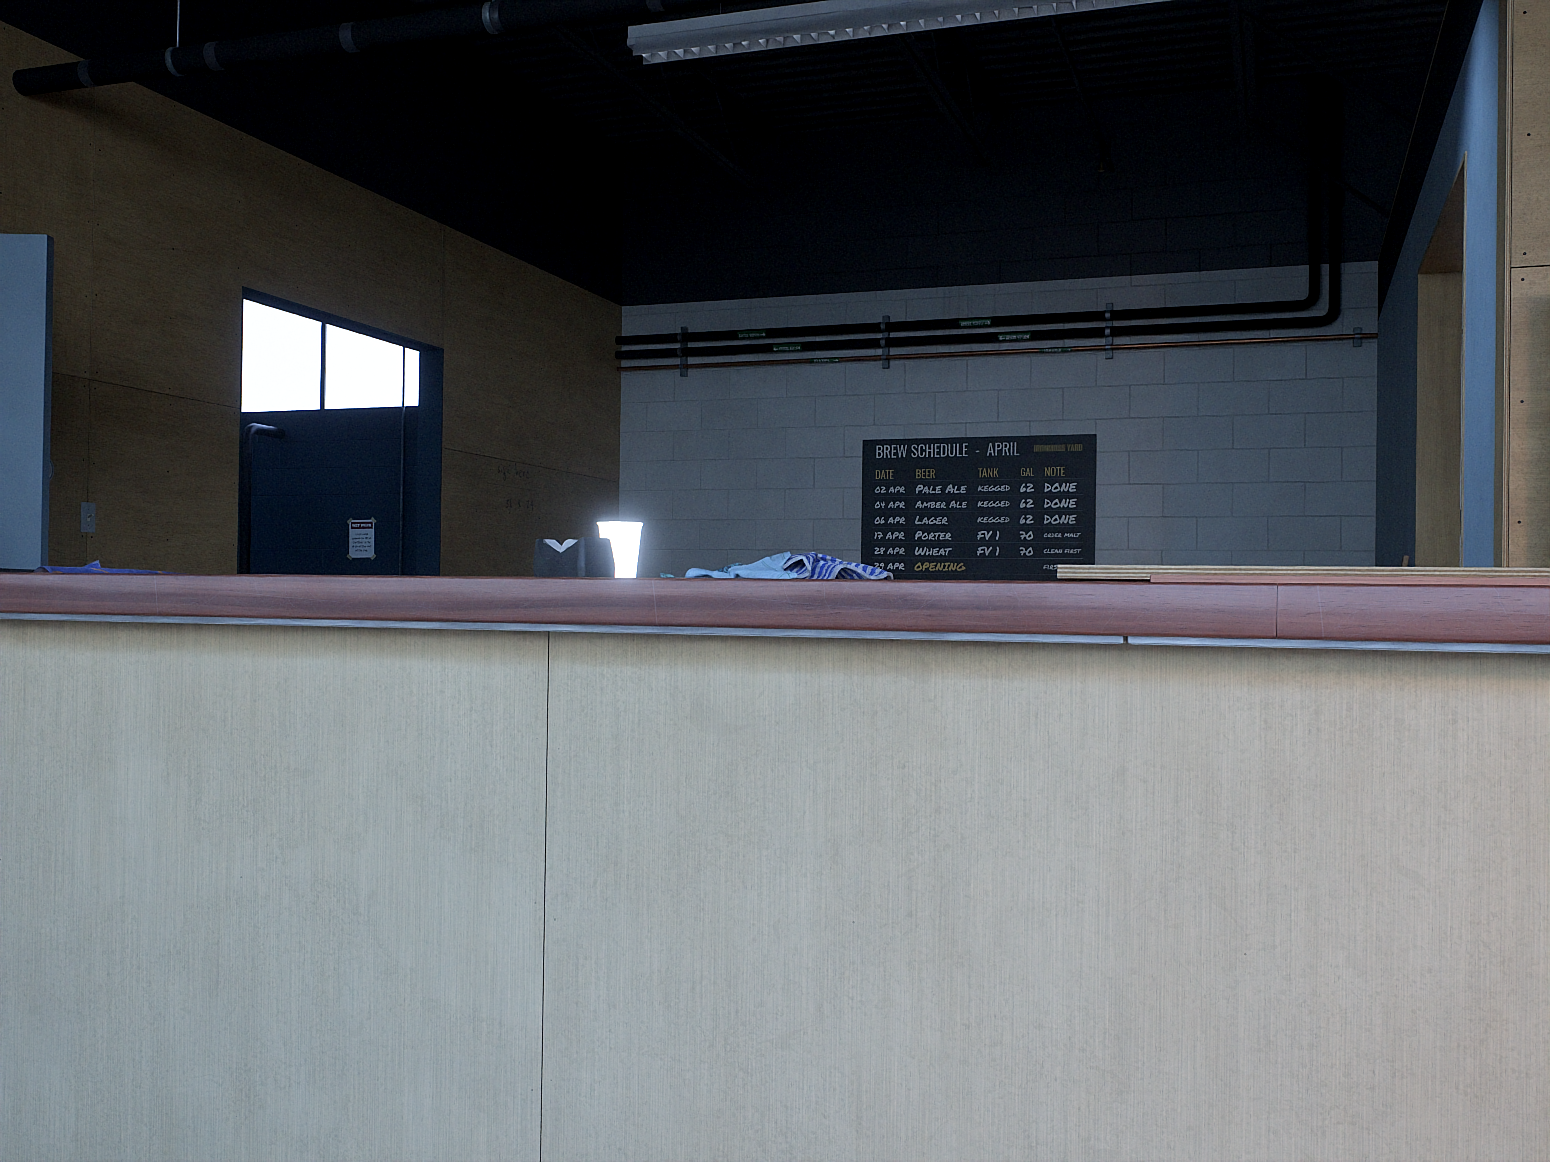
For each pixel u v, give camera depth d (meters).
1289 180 8.573
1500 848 1.363
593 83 8.766
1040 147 9.068
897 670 1.561
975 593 1.422
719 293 9.777
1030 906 1.509
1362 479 8.416
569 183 9.271
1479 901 1.369
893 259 9.375
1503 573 1.729
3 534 4.223
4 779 1.977
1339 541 8.452
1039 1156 1.503
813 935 1.588
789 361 9.523
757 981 1.609
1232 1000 1.441
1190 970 1.455
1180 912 1.459
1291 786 1.426
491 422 8.382
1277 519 8.568
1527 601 1.260
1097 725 1.489
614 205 9.894
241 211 6.360
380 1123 1.769
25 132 5.267
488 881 1.724
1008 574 9.078
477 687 1.733
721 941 1.624
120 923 1.907
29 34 5.280
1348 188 7.707
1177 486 8.762
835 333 9.416
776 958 1.602
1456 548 5.727
